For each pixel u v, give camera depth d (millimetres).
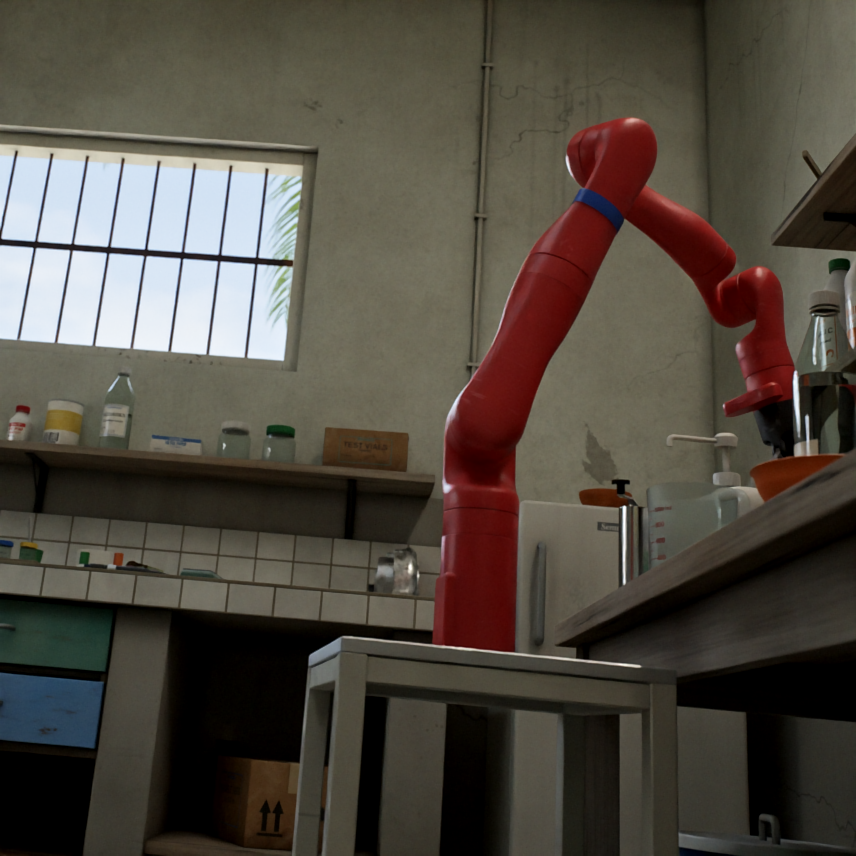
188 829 2821
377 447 3095
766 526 989
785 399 1653
